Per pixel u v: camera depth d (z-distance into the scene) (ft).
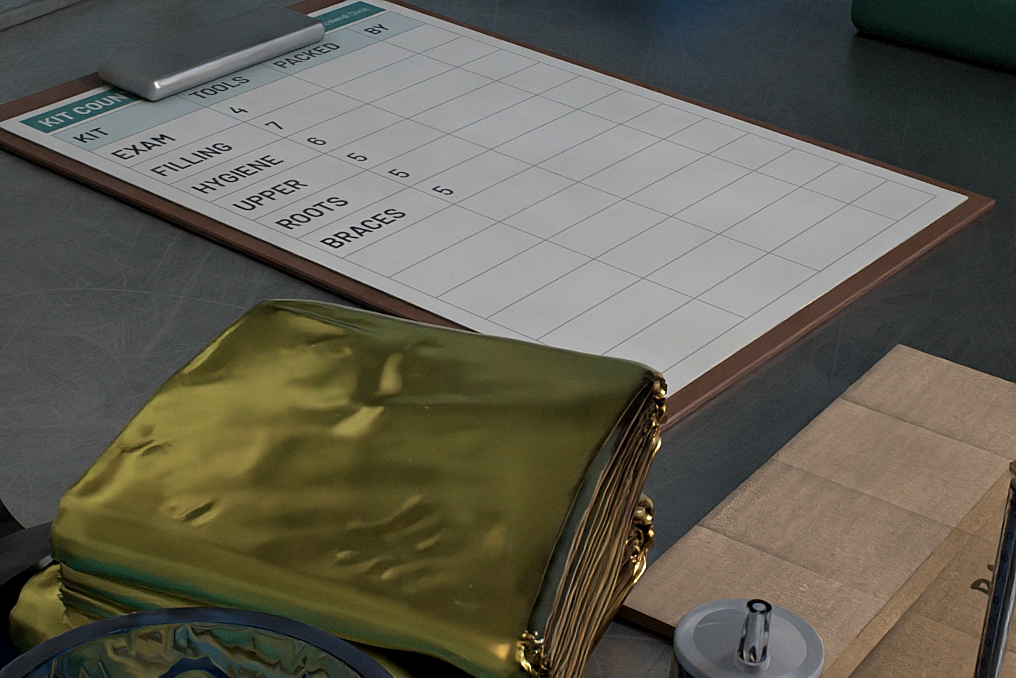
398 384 1.728
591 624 1.594
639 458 1.777
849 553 1.927
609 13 3.188
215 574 1.494
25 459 2.004
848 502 2.002
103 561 1.525
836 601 1.859
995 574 1.566
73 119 2.681
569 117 2.791
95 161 2.574
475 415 1.683
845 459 2.071
